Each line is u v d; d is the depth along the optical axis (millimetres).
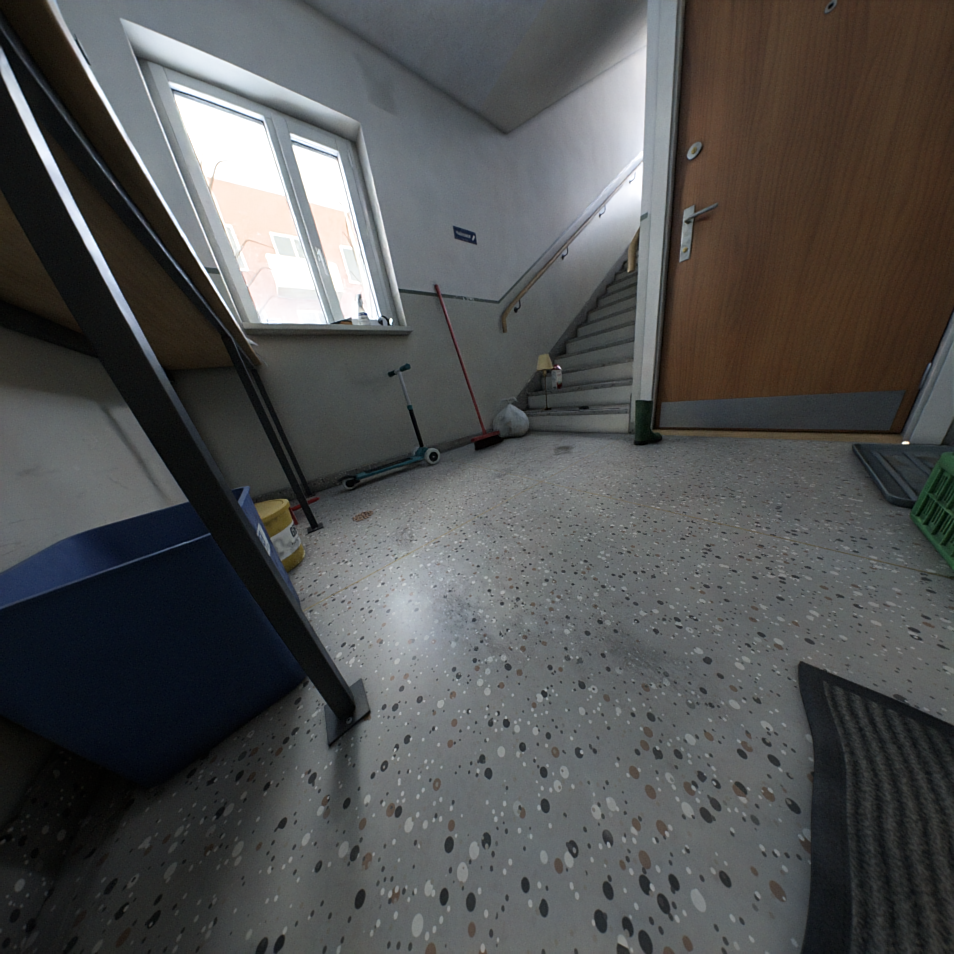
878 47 685
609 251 3047
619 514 732
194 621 292
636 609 434
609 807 236
